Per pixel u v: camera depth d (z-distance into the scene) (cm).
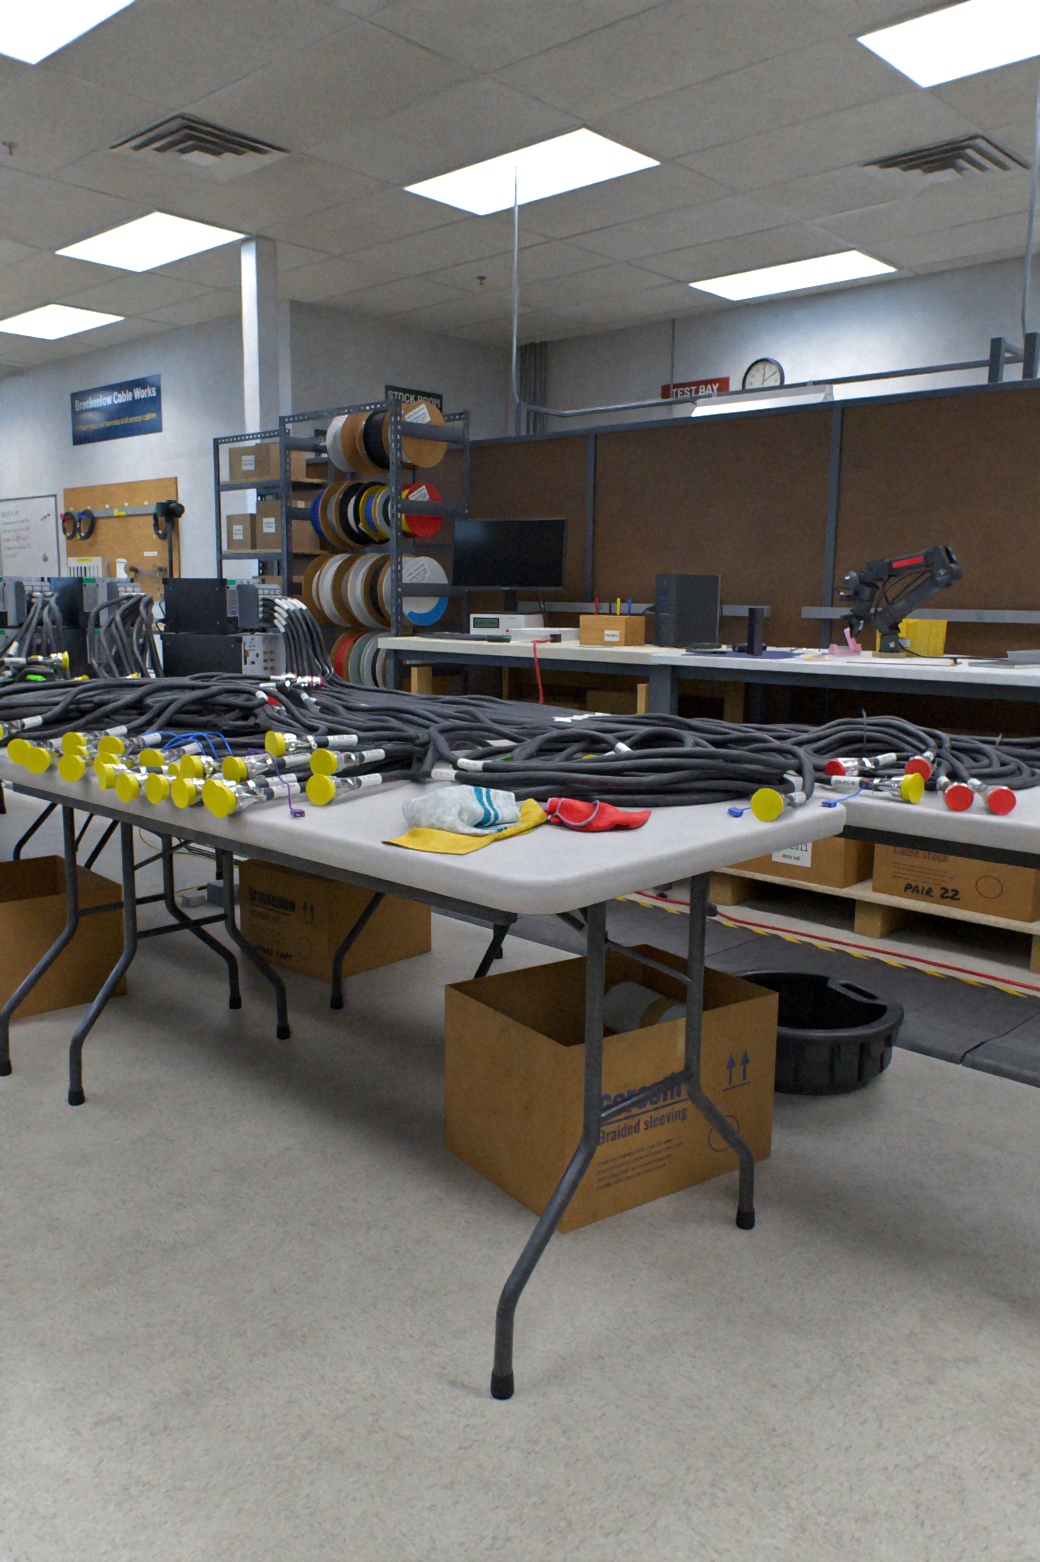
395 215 636.4
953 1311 179.2
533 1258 159.6
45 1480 143.3
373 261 725.7
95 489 1027.7
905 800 191.2
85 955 305.9
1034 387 403.4
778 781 203.4
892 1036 257.9
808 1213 207.2
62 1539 134.4
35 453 1098.4
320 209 627.8
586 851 150.8
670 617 456.7
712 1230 201.3
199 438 914.9
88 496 1037.2
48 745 225.9
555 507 554.2
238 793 172.8
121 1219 202.7
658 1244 196.8
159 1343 169.5
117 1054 274.3
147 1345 169.0
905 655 397.3
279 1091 255.1
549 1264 190.6
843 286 771.8
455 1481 143.9
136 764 206.7
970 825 178.9
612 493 530.7
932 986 327.1
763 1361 167.0
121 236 677.2
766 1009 220.9
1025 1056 273.8
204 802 178.3
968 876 353.2
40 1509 138.7
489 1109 215.2
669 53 442.1
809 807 183.9
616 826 165.0
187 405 920.9
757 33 425.6
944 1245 197.5
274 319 691.4
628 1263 191.1
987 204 607.7
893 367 760.1
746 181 577.9
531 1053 202.5
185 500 937.6
